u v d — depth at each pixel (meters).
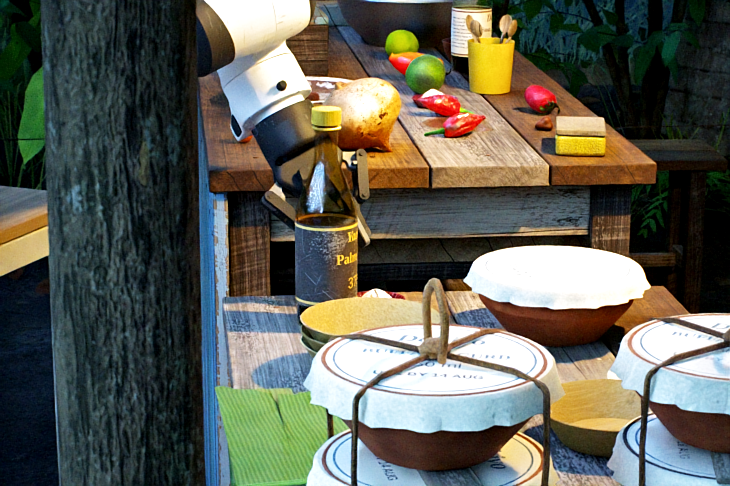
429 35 3.087
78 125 0.907
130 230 0.922
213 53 1.892
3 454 3.592
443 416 1.297
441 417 1.297
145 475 0.960
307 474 1.529
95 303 0.931
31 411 3.836
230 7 1.896
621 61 5.735
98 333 0.935
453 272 2.323
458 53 2.848
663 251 5.084
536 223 2.279
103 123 0.906
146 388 0.947
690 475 1.374
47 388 3.980
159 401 0.952
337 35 3.252
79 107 0.904
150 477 0.961
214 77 2.794
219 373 2.233
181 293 0.948
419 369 1.354
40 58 5.695
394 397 1.298
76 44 0.896
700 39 5.797
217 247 2.190
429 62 2.632
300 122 2.005
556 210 2.278
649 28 5.576
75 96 0.904
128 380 0.943
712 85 5.773
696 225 4.428
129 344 0.938
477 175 2.209
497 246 2.325
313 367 1.368
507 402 1.310
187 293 0.952
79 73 0.899
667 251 4.640
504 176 2.215
